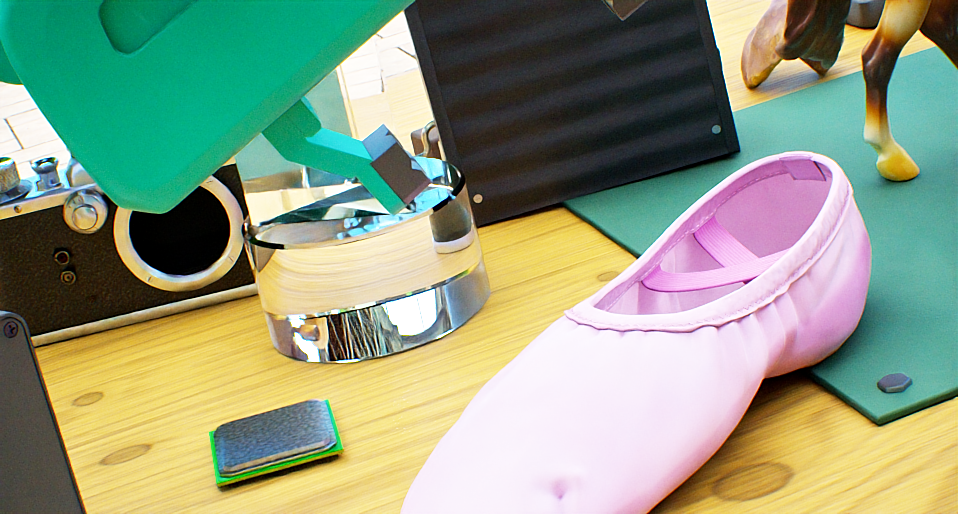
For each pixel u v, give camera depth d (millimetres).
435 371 700
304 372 722
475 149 804
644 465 564
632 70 801
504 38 790
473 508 557
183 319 794
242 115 554
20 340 590
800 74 907
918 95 841
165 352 767
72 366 773
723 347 591
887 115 754
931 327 643
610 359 581
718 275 643
